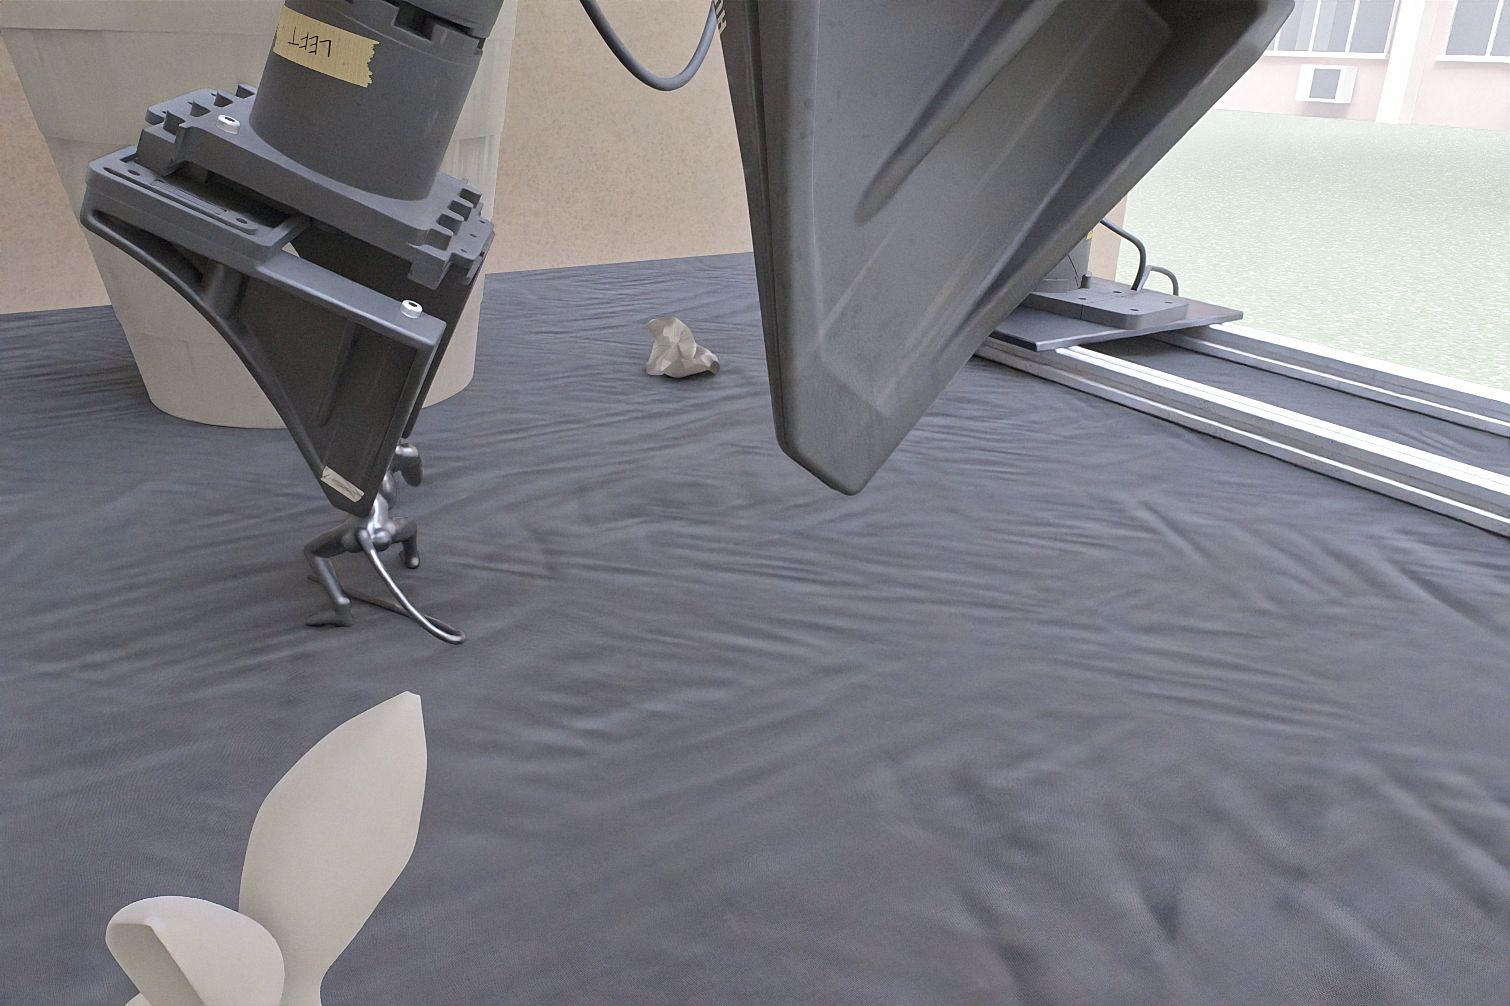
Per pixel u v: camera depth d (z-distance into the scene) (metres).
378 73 0.325
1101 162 0.145
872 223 0.144
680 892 0.273
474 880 0.276
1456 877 0.285
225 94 0.357
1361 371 0.678
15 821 0.292
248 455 0.544
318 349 0.349
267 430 0.579
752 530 0.476
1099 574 0.444
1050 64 0.146
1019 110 0.146
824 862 0.285
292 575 0.426
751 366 0.714
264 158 0.325
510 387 0.659
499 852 0.285
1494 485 0.489
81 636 0.380
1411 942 0.264
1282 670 0.379
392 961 0.251
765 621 0.402
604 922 0.264
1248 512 0.508
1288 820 0.305
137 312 0.562
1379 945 0.263
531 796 0.306
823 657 0.379
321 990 0.243
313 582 0.421
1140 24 0.148
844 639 0.391
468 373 0.655
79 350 0.710
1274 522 0.498
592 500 0.502
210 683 0.355
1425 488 0.516
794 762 0.324
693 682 0.363
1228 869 0.286
